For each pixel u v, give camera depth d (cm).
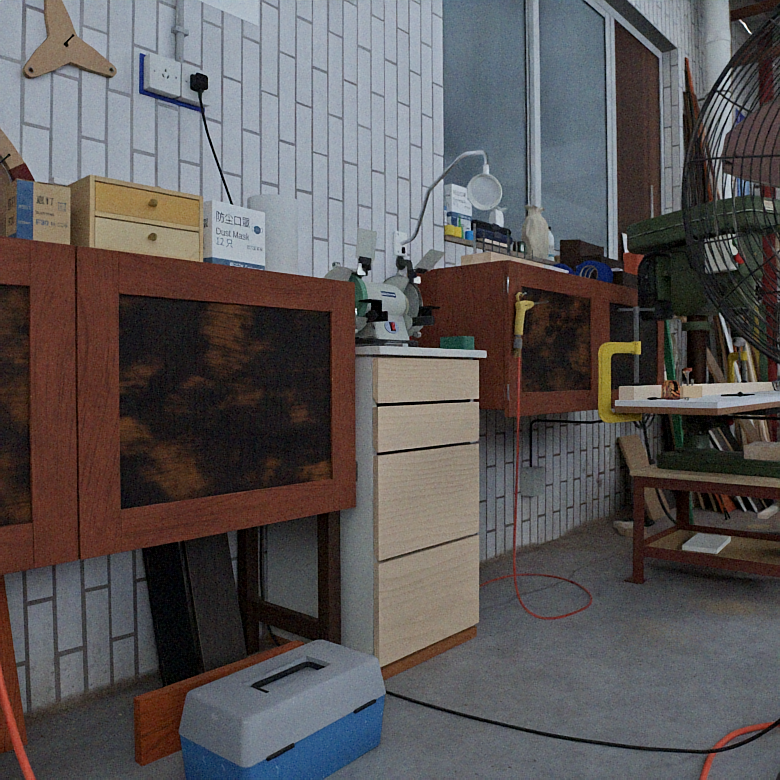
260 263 156.2
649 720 151.8
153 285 129.0
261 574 195.5
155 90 172.0
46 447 114.7
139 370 127.8
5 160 146.7
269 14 201.3
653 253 271.8
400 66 244.3
